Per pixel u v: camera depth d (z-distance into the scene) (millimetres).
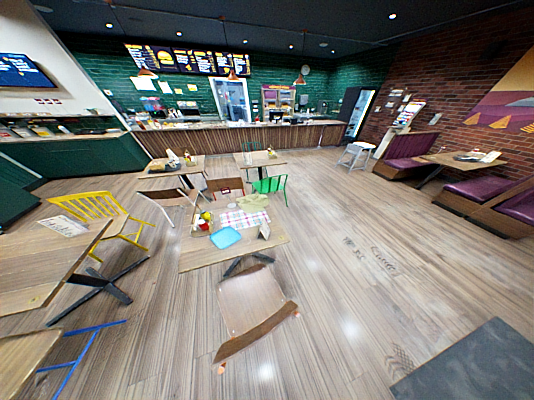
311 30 2799
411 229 1993
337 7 2036
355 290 1356
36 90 2259
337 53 4319
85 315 1163
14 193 1963
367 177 3225
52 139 2366
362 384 916
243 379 922
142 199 2403
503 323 1177
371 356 1015
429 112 3106
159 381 908
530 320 1200
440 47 2716
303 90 5416
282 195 2586
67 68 2191
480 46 2330
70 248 934
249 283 1026
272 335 1092
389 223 2077
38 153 2438
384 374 951
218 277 1423
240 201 1350
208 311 1202
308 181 3020
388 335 1106
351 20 2382
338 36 3052
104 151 2689
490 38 2233
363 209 2319
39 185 2628
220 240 1007
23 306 683
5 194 1885
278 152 4448
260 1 1949
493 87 2324
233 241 1003
